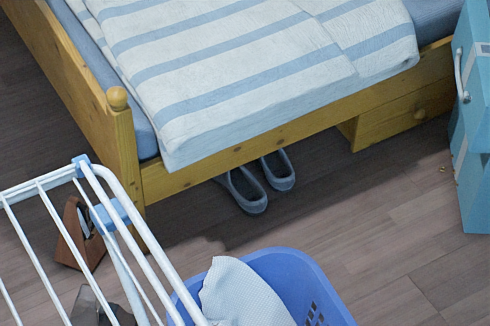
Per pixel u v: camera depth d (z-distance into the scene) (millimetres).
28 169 2549
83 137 2629
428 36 2389
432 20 2344
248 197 2474
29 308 2260
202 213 2454
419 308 2269
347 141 2628
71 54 2129
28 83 2768
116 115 1929
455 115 2554
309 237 2405
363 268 2343
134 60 2064
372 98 2400
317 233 2414
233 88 2039
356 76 2195
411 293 2297
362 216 2452
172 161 2099
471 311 2266
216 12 2172
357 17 2206
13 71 2801
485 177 2234
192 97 2010
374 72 2210
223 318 2054
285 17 2159
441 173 2553
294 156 2589
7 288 2297
